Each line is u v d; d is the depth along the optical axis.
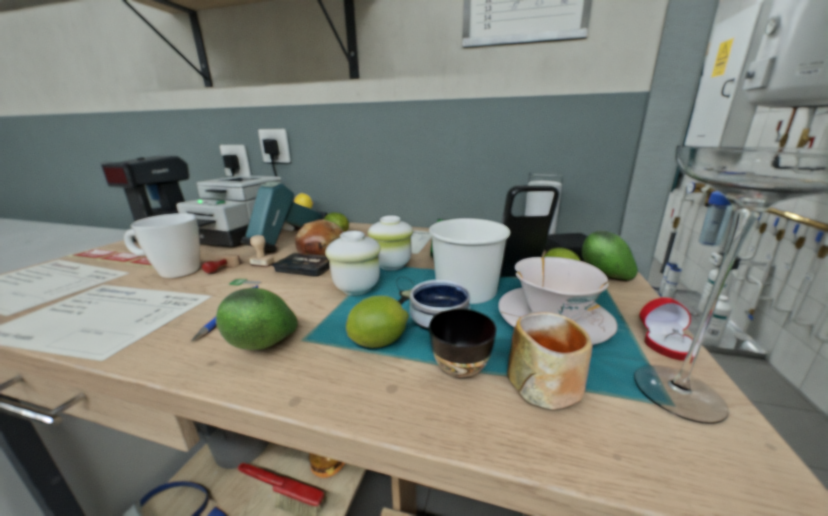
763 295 1.709
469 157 0.736
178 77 0.869
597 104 0.636
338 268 0.451
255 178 0.767
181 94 0.884
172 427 0.387
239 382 0.315
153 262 0.526
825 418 1.319
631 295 0.472
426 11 0.661
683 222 2.555
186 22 0.809
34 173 1.162
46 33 0.937
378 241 0.535
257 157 0.887
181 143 0.941
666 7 0.561
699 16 0.545
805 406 1.376
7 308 0.454
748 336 1.689
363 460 0.263
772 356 1.620
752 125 1.895
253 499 0.846
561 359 0.258
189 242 0.539
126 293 0.494
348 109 0.773
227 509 0.825
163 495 0.858
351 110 0.772
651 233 0.676
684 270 2.482
